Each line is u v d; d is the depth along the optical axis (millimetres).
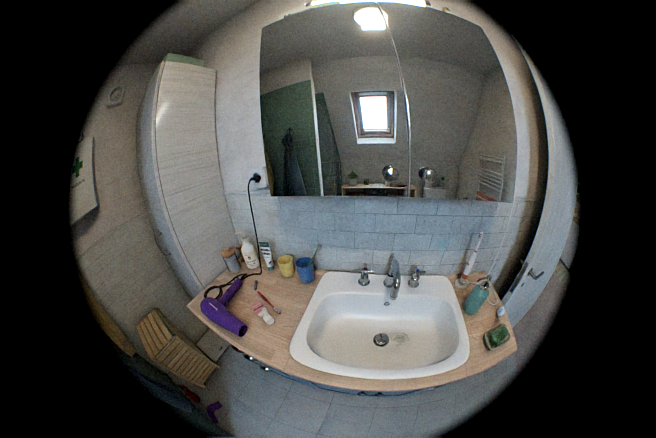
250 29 350
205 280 566
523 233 309
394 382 196
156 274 619
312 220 611
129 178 437
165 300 631
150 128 281
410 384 174
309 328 401
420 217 482
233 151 619
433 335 357
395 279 386
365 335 452
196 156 525
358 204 534
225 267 703
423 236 500
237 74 471
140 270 487
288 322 430
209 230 622
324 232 615
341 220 575
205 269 577
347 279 590
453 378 127
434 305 423
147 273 542
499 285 425
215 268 638
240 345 322
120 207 377
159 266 660
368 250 587
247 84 482
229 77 484
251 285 596
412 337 392
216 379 476
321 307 502
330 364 273
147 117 277
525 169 245
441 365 181
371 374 228
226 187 707
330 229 602
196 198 550
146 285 505
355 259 619
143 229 565
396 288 375
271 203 642
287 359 299
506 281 400
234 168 649
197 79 394
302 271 579
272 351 321
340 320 528
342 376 245
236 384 500
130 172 439
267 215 672
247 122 548
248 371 646
